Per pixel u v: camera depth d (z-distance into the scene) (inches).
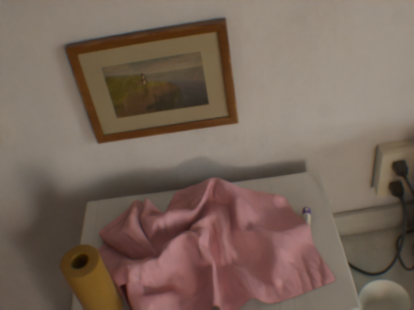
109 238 31.79
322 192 33.78
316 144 36.62
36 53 30.09
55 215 39.86
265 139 35.99
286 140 36.18
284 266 28.85
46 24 28.86
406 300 35.31
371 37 30.92
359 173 38.95
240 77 32.39
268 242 29.80
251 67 31.93
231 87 32.01
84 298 25.97
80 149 35.45
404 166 35.75
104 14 28.78
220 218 31.78
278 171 38.17
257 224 31.59
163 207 34.69
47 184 37.52
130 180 37.78
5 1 27.61
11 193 37.92
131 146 35.59
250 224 31.42
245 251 30.64
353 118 35.23
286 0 28.97
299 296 27.71
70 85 31.86
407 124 35.92
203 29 29.15
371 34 30.77
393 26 30.45
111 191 38.42
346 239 42.80
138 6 28.62
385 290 36.95
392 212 41.52
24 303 48.38
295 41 30.85
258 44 30.85
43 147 35.09
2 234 41.10
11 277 45.30
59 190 38.01
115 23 29.23
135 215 31.94
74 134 34.52
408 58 32.10
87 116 33.59
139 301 27.30
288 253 29.54
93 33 29.54
